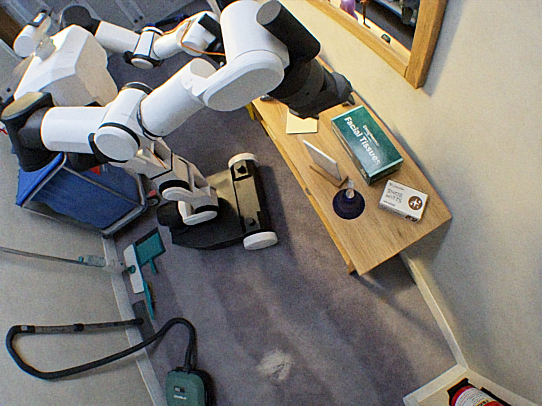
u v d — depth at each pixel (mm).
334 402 1253
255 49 257
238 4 268
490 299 660
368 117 757
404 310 1323
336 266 1488
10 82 428
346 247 733
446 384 1039
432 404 950
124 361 1367
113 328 1450
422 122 629
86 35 484
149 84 2404
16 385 601
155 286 1714
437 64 449
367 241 724
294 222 1622
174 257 1744
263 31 266
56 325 1048
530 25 185
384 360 1266
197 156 1946
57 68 407
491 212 519
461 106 455
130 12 2521
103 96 585
